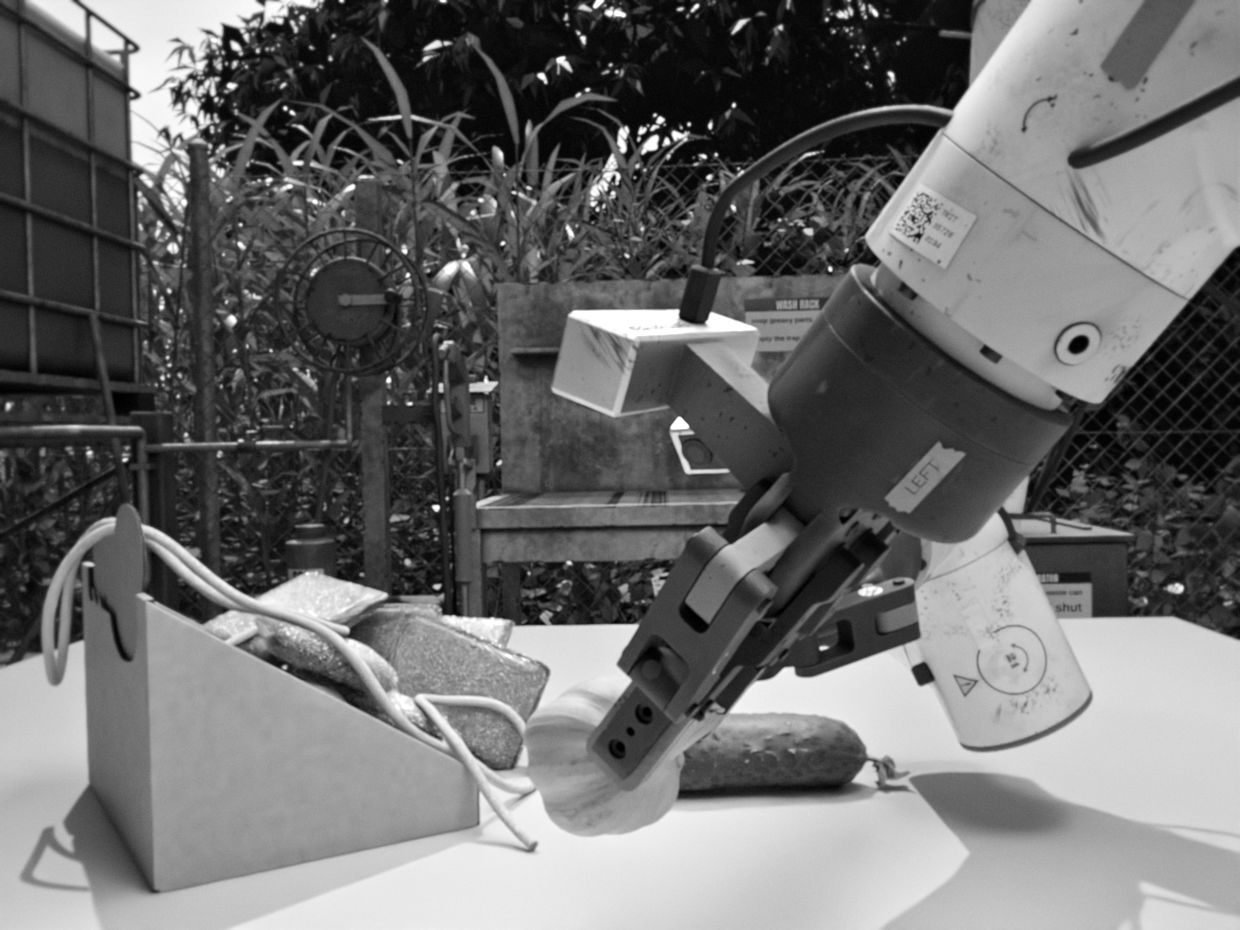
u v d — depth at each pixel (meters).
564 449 2.898
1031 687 0.626
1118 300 0.284
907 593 0.477
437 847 0.656
